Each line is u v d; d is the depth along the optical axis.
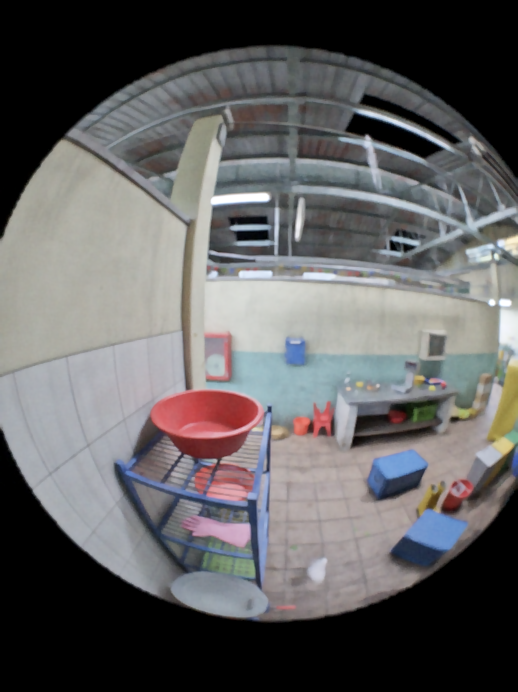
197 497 0.458
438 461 1.979
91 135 1.071
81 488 0.278
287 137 3.036
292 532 1.345
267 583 0.717
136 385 0.669
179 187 1.000
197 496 0.462
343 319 3.191
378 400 2.542
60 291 0.325
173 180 5.189
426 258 8.213
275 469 2.339
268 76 1.072
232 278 3.209
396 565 0.632
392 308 3.128
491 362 3.062
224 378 3.161
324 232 7.722
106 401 0.499
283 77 1.094
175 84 0.856
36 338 0.250
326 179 5.016
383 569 0.649
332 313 3.192
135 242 0.620
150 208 0.660
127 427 0.585
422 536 0.720
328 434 3.092
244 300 3.244
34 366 0.234
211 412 0.924
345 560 0.912
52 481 0.171
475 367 3.107
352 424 2.645
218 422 0.912
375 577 0.576
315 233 7.809
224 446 0.629
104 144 1.687
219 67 0.662
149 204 0.646
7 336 0.141
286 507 1.691
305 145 3.350
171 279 0.927
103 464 0.417
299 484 2.055
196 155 0.972
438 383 2.878
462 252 6.424
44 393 0.257
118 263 0.550
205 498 0.460
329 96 1.488
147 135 2.122
